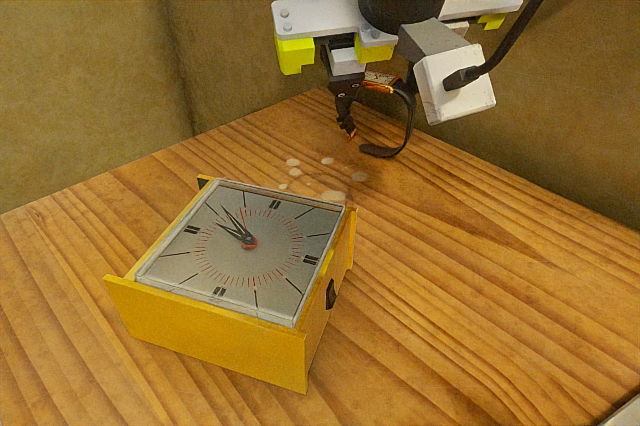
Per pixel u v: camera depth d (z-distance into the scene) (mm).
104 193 339
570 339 241
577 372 226
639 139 302
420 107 429
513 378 223
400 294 264
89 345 237
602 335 243
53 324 247
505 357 232
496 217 319
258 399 214
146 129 809
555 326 247
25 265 281
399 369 227
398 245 297
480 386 220
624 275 277
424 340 240
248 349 204
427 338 241
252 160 375
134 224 312
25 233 304
